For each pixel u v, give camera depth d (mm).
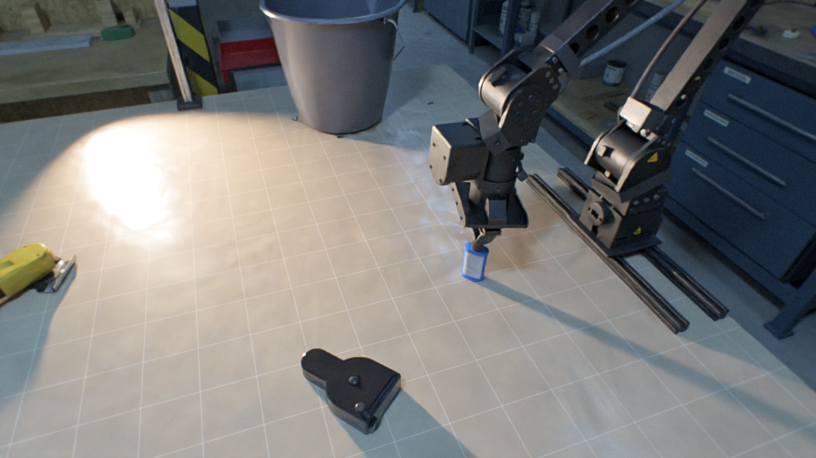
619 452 566
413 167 1030
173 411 606
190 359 664
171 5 1850
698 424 593
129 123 1180
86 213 910
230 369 652
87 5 1792
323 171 1019
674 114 678
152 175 1007
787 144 1631
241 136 1131
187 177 1002
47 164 1040
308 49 969
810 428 589
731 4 606
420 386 632
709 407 610
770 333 1820
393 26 1014
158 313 726
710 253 2155
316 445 573
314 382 631
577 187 947
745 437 580
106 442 576
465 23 3985
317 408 609
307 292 758
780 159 1663
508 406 611
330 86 1024
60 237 858
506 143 585
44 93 1420
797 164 1614
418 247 838
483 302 742
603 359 664
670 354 670
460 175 610
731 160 1835
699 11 1852
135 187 975
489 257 818
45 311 729
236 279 780
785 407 610
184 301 744
